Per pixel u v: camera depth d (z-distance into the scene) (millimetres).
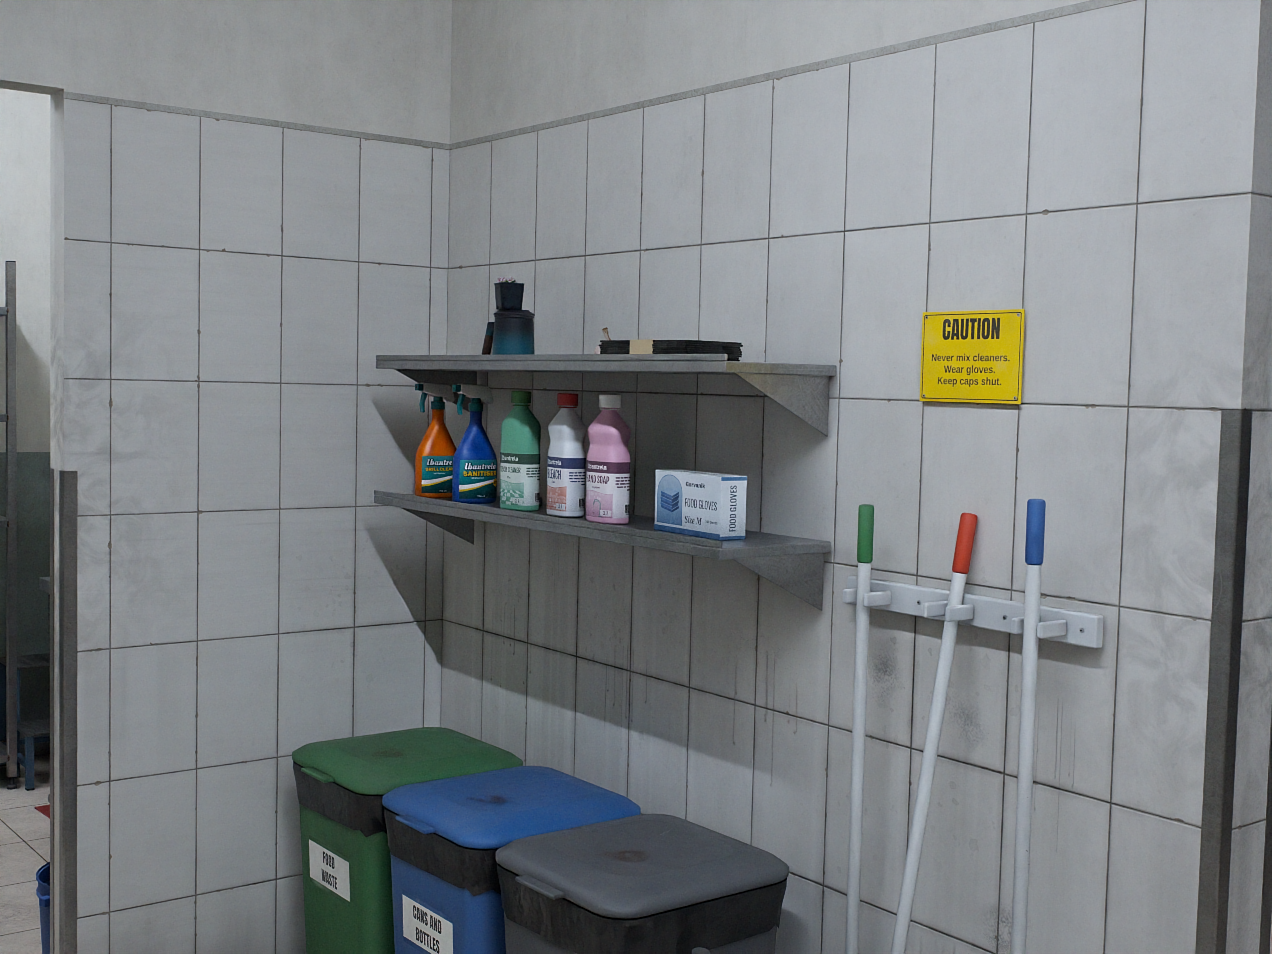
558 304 3379
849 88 2645
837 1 2664
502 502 3200
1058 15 2290
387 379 3682
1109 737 2242
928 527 2517
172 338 3345
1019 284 2358
